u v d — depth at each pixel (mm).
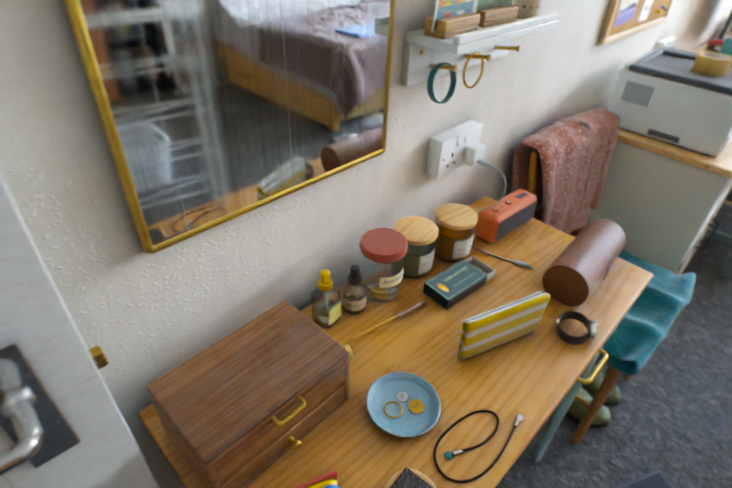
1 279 325
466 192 1148
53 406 397
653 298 1250
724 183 1271
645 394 1587
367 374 718
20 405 360
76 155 467
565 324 815
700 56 1315
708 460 1394
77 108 448
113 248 543
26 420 351
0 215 306
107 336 591
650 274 934
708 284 2070
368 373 719
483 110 1025
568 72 1270
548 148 1120
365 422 651
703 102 1257
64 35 413
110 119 457
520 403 683
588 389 1561
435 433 641
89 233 514
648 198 1438
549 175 1141
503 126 1131
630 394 1586
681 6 1788
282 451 601
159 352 667
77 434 436
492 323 707
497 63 977
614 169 1478
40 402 387
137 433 708
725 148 1359
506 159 1232
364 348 759
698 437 1457
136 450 502
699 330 1838
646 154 1390
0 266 321
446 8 699
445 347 766
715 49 2096
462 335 717
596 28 1274
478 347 733
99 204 507
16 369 358
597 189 1407
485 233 993
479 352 745
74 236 503
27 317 351
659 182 1395
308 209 759
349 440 629
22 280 336
